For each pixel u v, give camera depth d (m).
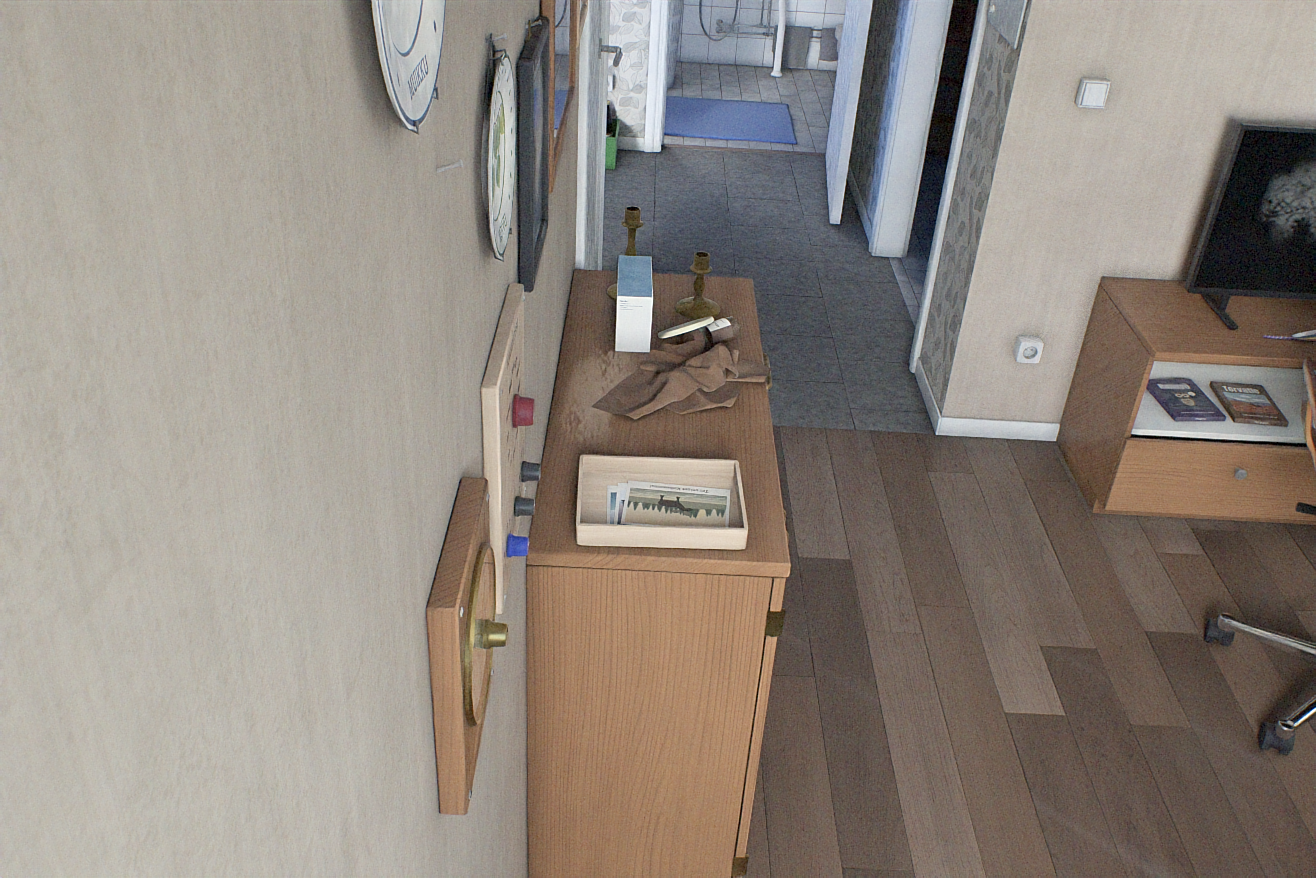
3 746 0.261
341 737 0.580
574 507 1.662
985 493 3.171
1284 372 3.239
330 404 0.525
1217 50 2.822
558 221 1.853
